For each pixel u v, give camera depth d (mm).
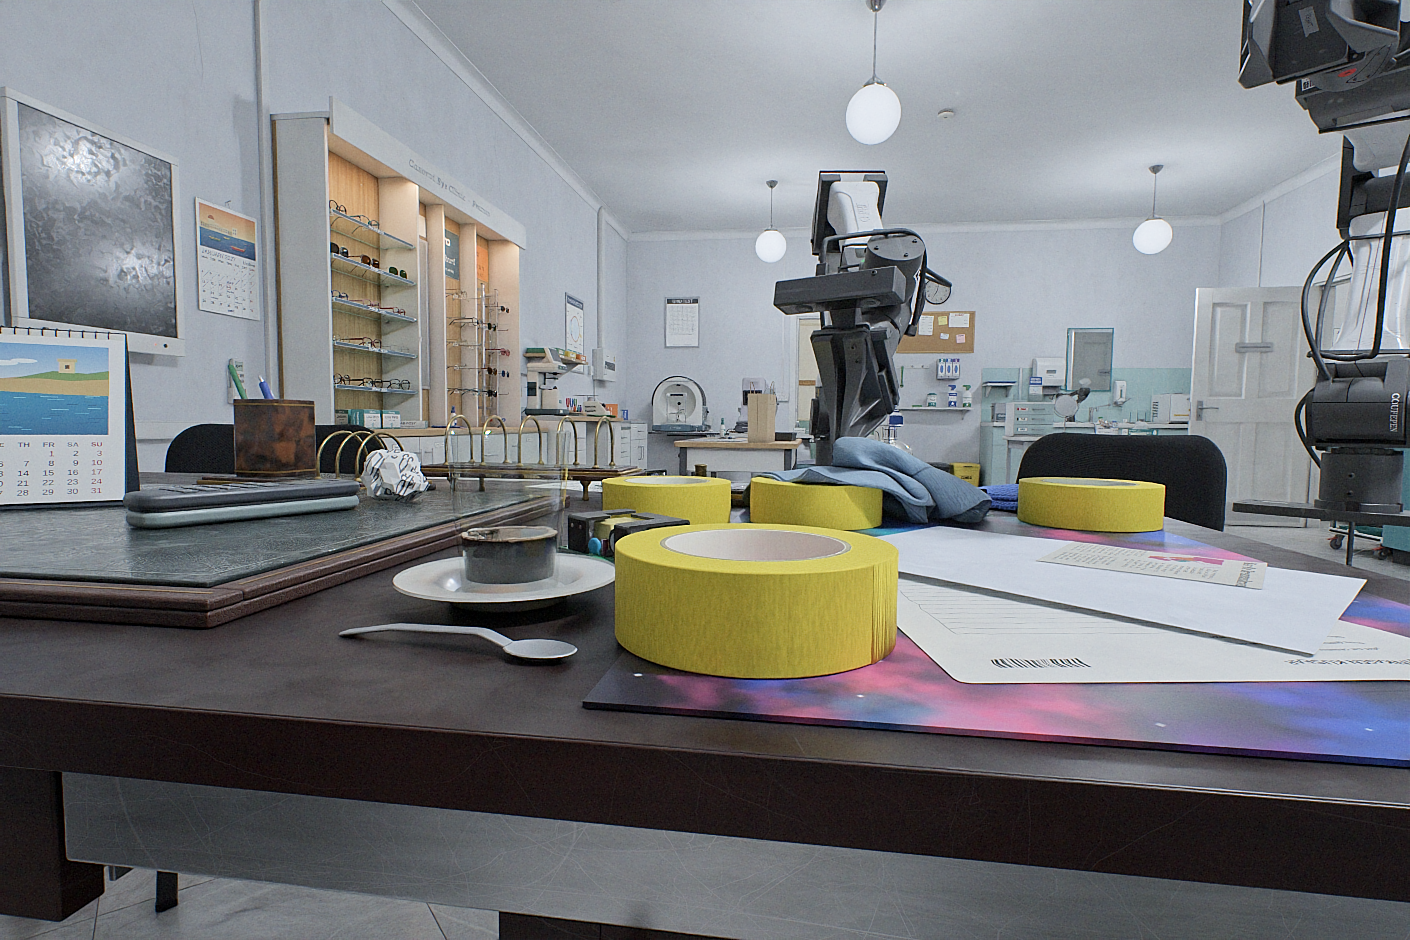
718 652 248
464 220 4245
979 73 4402
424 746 211
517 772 207
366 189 3425
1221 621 323
